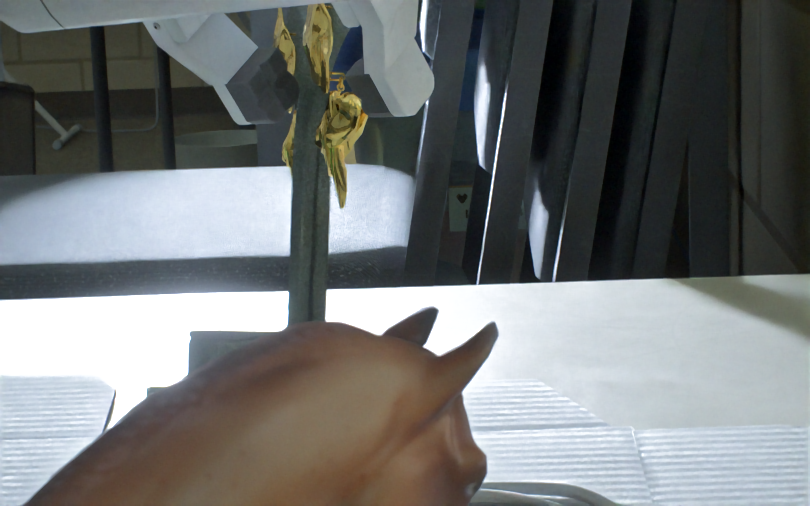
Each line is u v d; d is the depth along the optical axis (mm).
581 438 742
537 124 1548
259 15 1904
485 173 1682
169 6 604
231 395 261
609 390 813
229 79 631
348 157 3029
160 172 1685
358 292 1000
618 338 893
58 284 1341
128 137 6725
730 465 705
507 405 787
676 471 701
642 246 1335
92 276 1341
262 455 257
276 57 635
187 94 7137
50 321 965
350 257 1346
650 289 982
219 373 262
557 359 863
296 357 268
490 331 283
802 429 742
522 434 750
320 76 620
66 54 7121
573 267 1339
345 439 265
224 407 259
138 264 1348
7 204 1562
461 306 963
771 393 800
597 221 1490
